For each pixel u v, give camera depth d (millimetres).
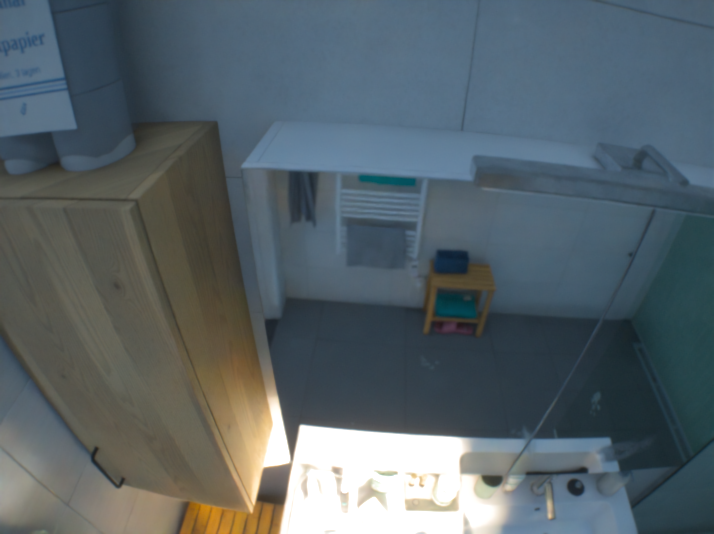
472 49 503
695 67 462
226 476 770
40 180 447
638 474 1201
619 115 526
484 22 479
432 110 559
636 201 370
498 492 1156
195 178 540
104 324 509
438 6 473
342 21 496
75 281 465
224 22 504
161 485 869
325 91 556
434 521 1092
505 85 526
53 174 459
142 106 585
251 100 571
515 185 376
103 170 461
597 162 512
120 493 963
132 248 422
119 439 737
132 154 497
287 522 1083
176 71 549
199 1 487
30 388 664
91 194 413
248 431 864
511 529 1156
